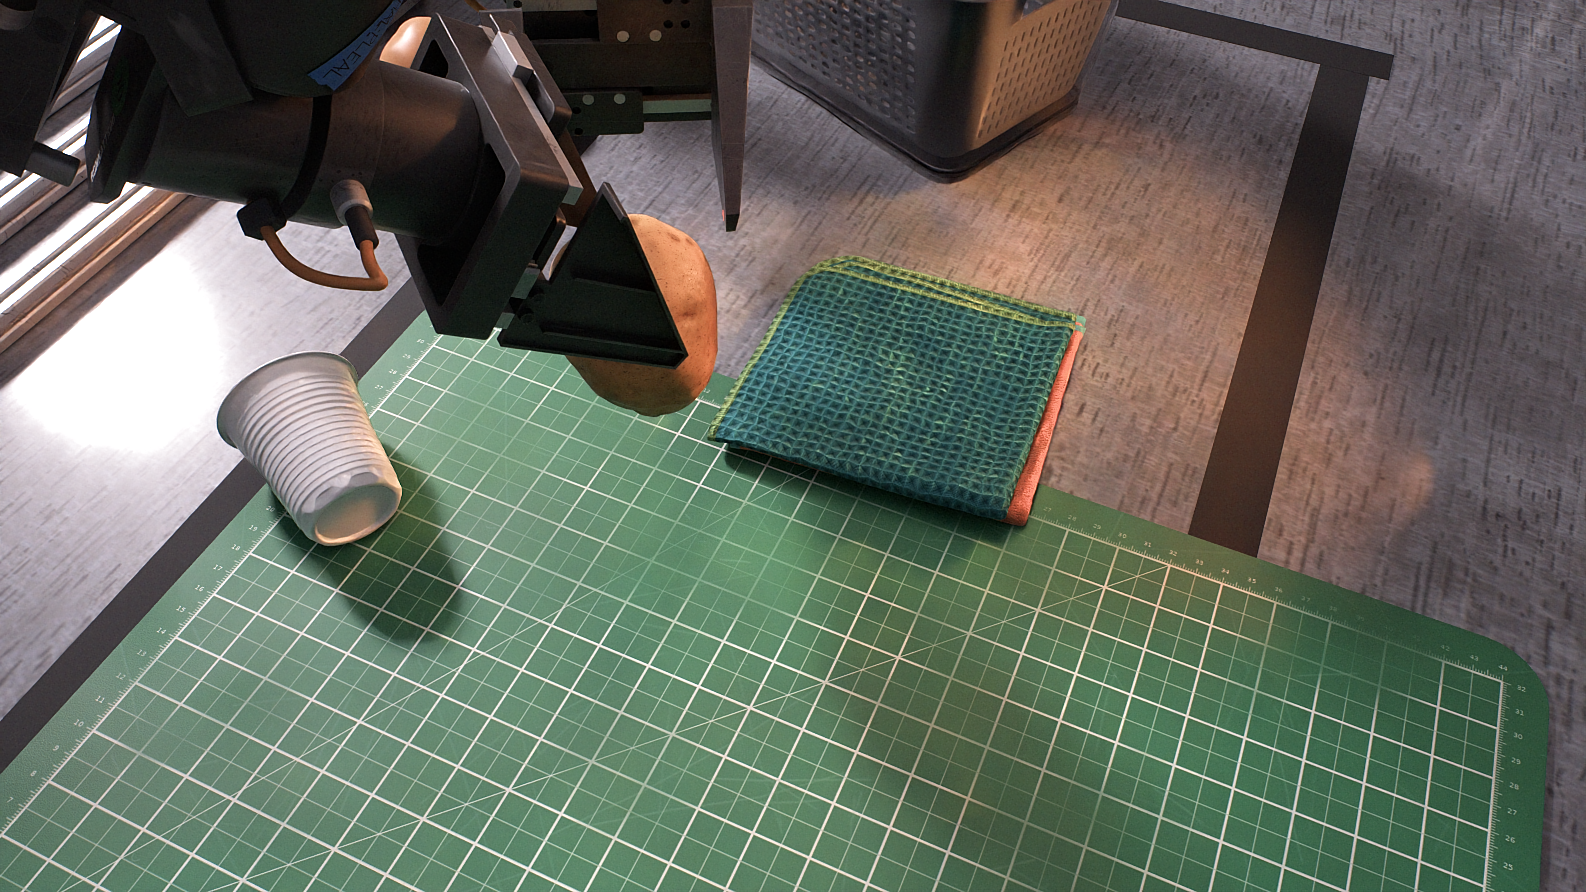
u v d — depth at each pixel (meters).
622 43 0.576
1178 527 0.618
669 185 0.782
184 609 0.576
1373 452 0.651
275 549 0.599
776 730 0.542
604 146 0.807
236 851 0.504
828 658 0.565
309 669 0.557
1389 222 0.770
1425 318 0.716
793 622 0.577
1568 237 0.763
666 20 0.571
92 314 0.702
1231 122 0.833
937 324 0.683
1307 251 0.751
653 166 0.794
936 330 0.680
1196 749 0.539
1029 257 0.744
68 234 0.714
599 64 0.586
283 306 0.708
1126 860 0.507
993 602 0.585
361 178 0.395
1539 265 0.746
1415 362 0.693
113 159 0.371
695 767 0.530
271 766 0.528
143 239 0.743
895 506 0.621
